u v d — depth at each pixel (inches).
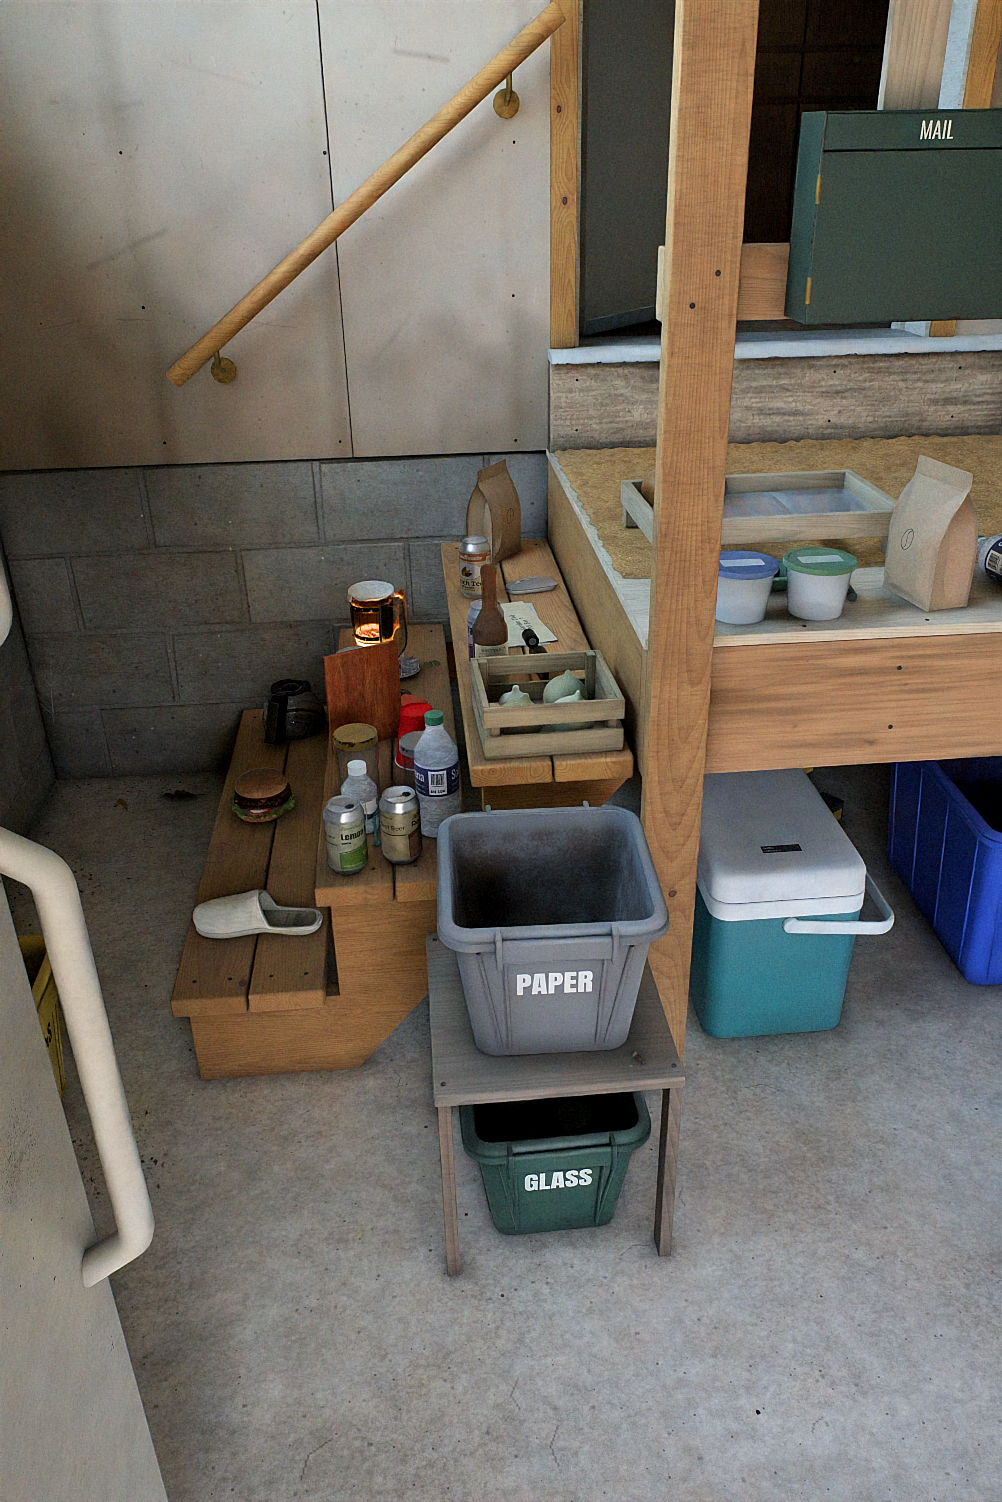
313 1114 78.24
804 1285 66.10
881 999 87.77
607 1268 67.28
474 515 102.76
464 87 90.94
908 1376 61.18
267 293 96.12
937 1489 56.08
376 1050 83.65
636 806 113.52
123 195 95.07
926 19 53.30
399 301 100.92
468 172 96.73
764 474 84.78
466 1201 71.66
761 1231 69.39
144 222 96.14
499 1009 60.54
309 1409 60.06
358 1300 65.66
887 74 54.21
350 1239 69.31
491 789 72.46
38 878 25.30
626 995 60.59
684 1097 79.13
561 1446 58.18
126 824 111.90
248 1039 79.91
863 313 55.78
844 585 72.33
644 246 114.28
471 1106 66.45
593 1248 68.50
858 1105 78.25
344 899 73.84
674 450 59.99
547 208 98.60
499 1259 67.92
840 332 109.95
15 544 108.00
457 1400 60.37
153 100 92.16
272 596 112.79
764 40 142.05
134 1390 35.64
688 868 72.46
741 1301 65.25
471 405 105.66
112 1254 31.00
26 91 91.06
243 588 112.31
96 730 117.65
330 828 72.85
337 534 110.53
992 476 95.92
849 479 84.50
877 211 53.69
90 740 118.07
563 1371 61.71
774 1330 63.64
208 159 94.45
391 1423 59.34
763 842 81.31
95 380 101.54
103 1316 32.94
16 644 110.16
